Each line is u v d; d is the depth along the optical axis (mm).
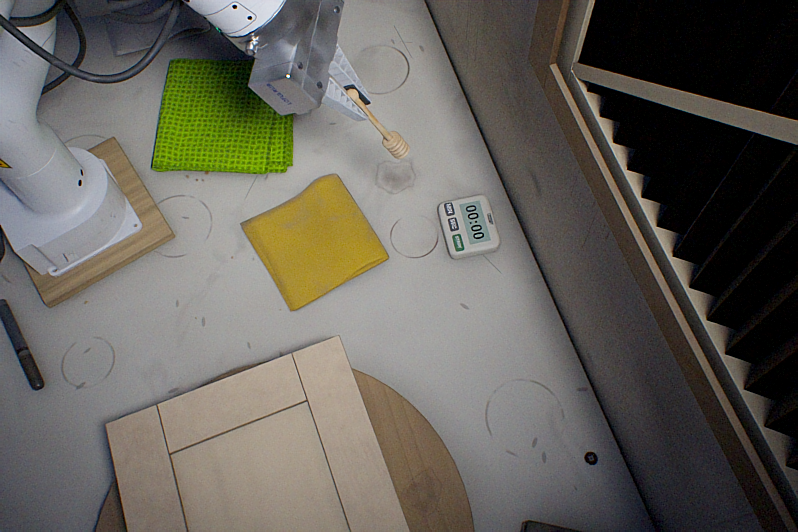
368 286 1071
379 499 858
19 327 1078
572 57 645
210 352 1047
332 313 1059
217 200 1138
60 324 1076
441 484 927
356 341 1041
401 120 1174
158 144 1159
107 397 1032
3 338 1073
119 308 1080
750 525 691
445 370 1019
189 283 1089
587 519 940
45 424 1023
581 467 963
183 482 884
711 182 524
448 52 1218
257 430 901
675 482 830
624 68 578
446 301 1056
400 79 1203
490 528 942
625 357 856
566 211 896
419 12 1251
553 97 682
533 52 698
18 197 1049
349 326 1050
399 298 1062
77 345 1063
